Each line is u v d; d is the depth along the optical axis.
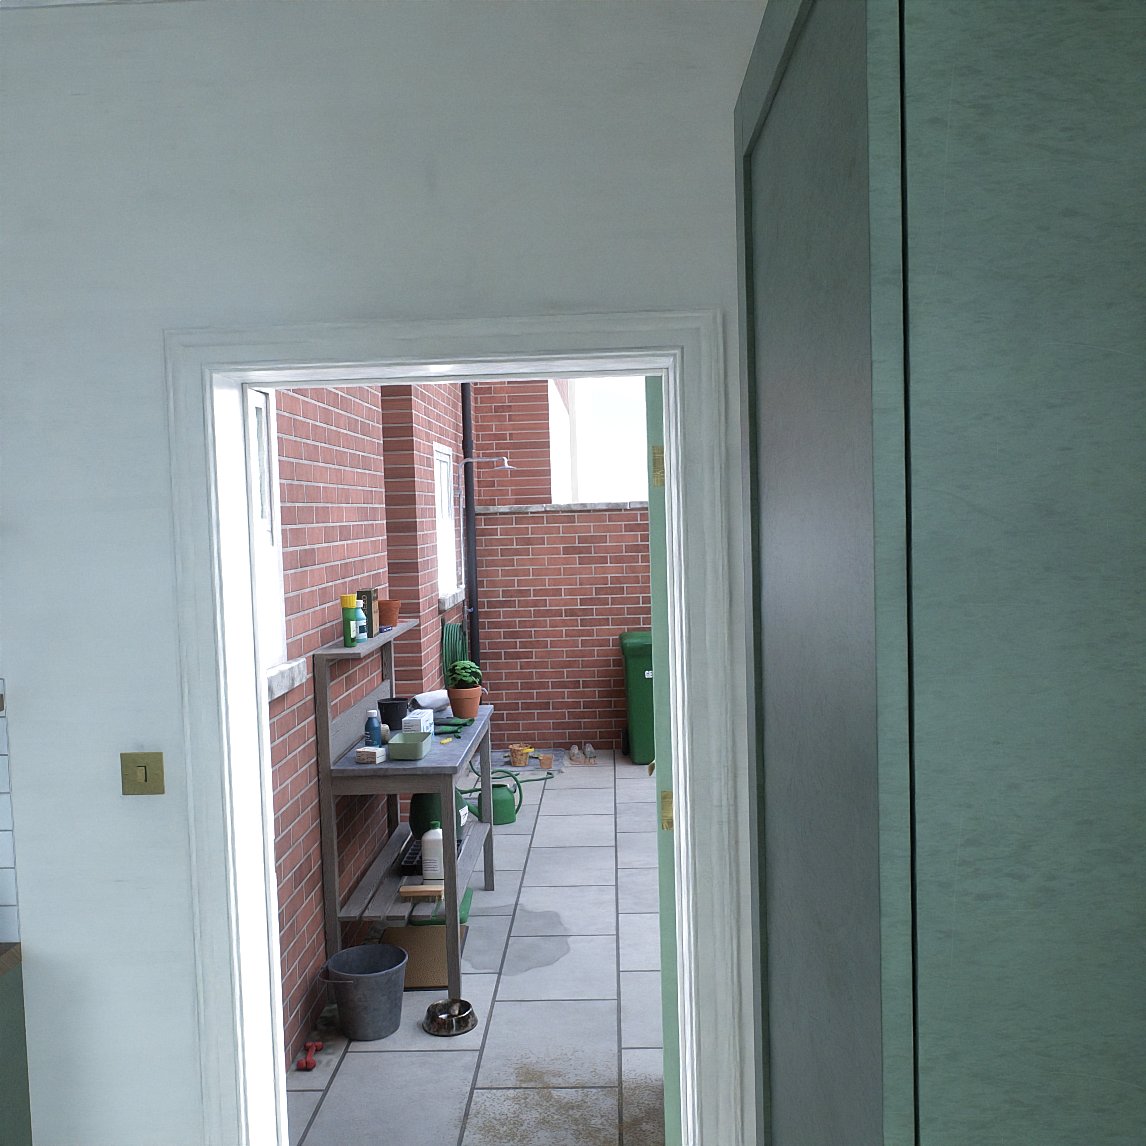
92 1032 2.246
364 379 2.324
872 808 0.621
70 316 2.165
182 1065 2.243
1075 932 0.607
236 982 2.216
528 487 8.947
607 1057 3.528
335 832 3.973
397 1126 3.167
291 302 2.148
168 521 2.181
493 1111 3.230
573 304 2.129
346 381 2.325
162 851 2.219
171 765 2.209
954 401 0.593
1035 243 0.587
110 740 2.210
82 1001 2.243
